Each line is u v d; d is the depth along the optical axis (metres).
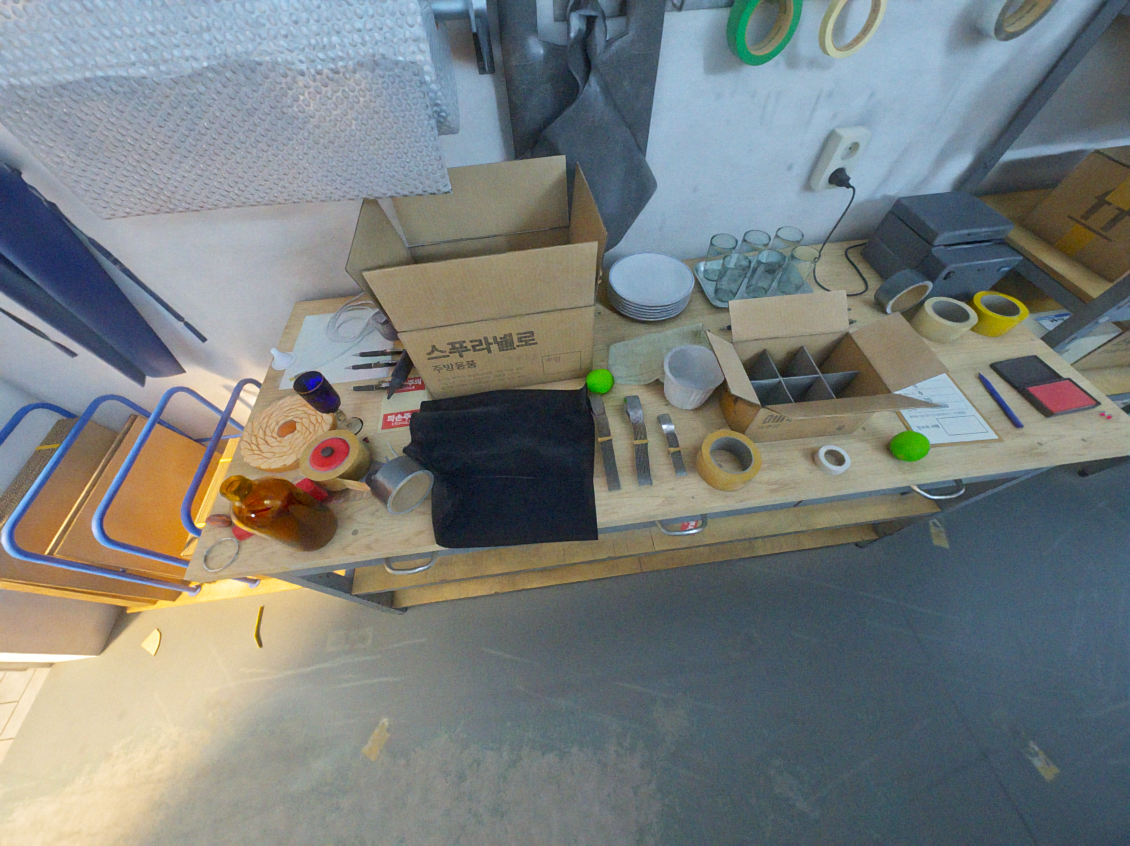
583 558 1.049
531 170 0.758
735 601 1.334
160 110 0.462
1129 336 1.071
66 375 1.181
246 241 0.918
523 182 0.771
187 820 1.077
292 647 1.306
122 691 1.253
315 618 1.353
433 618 1.339
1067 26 0.773
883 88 0.822
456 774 1.110
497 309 0.667
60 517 1.105
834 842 1.008
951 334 0.861
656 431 0.780
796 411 0.602
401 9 0.415
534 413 0.811
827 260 1.068
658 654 1.255
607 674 1.230
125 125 0.474
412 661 1.270
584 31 0.621
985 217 0.881
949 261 0.858
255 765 1.138
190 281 0.983
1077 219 0.862
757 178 0.948
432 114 0.494
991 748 1.099
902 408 0.577
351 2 0.407
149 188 0.805
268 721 1.195
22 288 0.826
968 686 1.179
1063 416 0.764
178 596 1.359
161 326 1.081
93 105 0.445
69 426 1.174
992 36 0.724
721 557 1.294
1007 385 0.811
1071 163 1.020
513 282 0.620
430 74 0.463
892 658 1.226
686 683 1.210
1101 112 0.921
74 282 0.876
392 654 1.283
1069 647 1.225
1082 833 1.001
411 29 0.427
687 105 0.803
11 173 0.752
